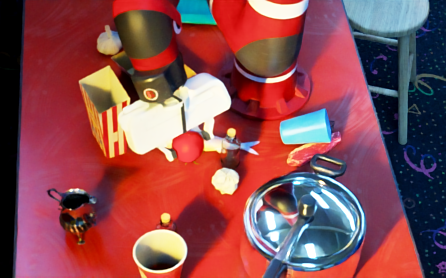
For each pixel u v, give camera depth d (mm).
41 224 1743
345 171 1959
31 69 2001
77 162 1855
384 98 3181
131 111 1638
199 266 1740
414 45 3095
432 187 2947
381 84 3225
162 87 1598
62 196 1677
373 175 1965
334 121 2051
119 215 1787
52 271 1680
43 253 1702
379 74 3257
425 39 3426
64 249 1715
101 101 1870
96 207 1790
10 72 2969
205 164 1907
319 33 2238
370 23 2745
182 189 1854
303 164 1948
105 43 2038
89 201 1675
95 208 1788
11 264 2507
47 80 1988
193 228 1796
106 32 2055
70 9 2147
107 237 1749
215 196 1856
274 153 1959
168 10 1591
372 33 2742
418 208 2880
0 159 2734
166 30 1583
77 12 2144
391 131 3081
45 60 2026
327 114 2061
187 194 1848
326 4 2315
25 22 2093
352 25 2752
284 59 1685
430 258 2759
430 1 3582
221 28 1735
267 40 1639
